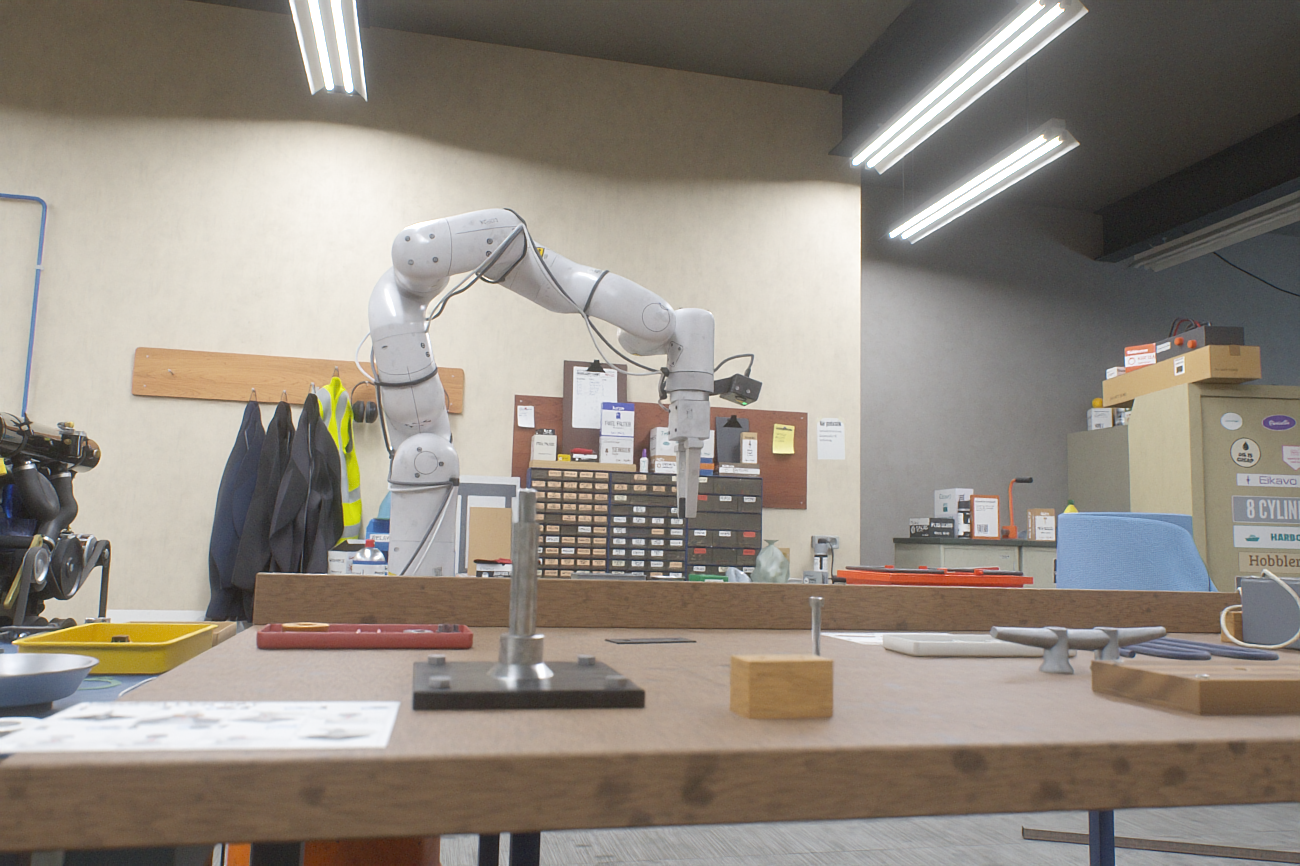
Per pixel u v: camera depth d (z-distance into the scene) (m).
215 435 4.160
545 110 4.649
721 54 4.666
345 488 4.119
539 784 0.485
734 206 4.821
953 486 6.201
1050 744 0.552
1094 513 2.010
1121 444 5.896
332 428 4.139
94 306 4.104
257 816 0.454
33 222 4.084
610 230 4.661
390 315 1.389
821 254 4.902
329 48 3.837
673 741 0.524
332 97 4.425
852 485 4.809
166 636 1.244
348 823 0.463
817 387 4.821
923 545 5.054
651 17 4.355
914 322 6.260
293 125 4.372
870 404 6.128
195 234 4.227
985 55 3.666
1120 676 0.738
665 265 4.706
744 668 0.608
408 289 1.413
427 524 1.359
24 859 0.696
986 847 3.279
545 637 1.065
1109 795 0.556
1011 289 6.450
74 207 4.127
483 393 4.440
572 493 4.324
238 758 0.457
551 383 4.517
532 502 0.693
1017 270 6.476
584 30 4.483
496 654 0.895
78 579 2.460
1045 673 0.871
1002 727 0.594
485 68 4.603
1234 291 6.863
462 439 4.397
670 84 4.811
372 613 1.143
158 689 0.645
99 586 3.997
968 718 0.623
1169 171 5.922
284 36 4.404
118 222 4.161
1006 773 0.543
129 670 1.027
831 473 4.790
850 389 4.861
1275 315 6.923
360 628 0.986
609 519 4.350
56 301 4.073
